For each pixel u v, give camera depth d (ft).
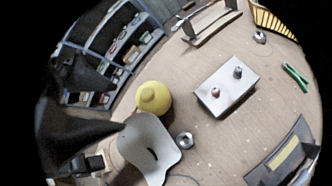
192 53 0.650
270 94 0.444
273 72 0.426
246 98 0.507
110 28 3.015
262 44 0.438
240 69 0.370
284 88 0.398
